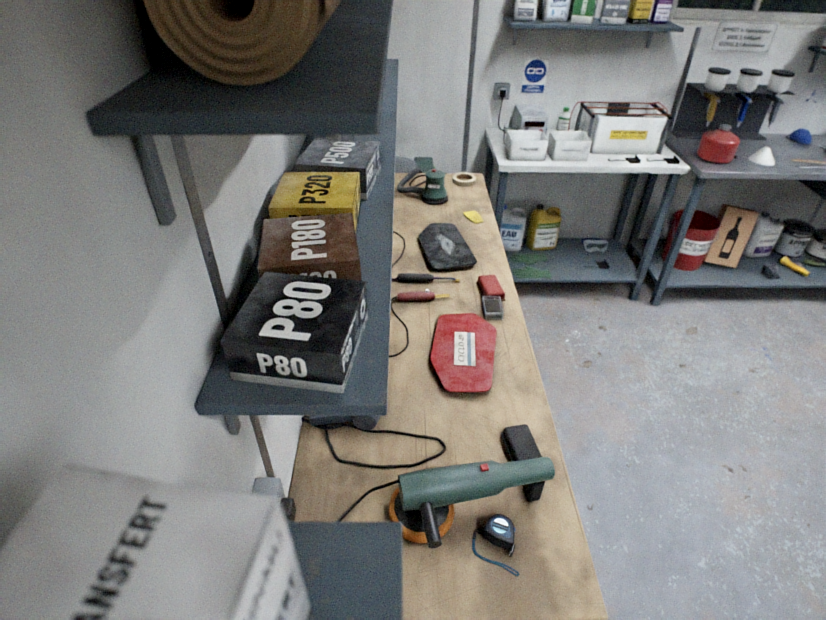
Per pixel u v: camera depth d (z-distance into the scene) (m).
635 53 2.779
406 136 3.059
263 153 0.951
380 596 0.374
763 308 3.143
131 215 0.487
